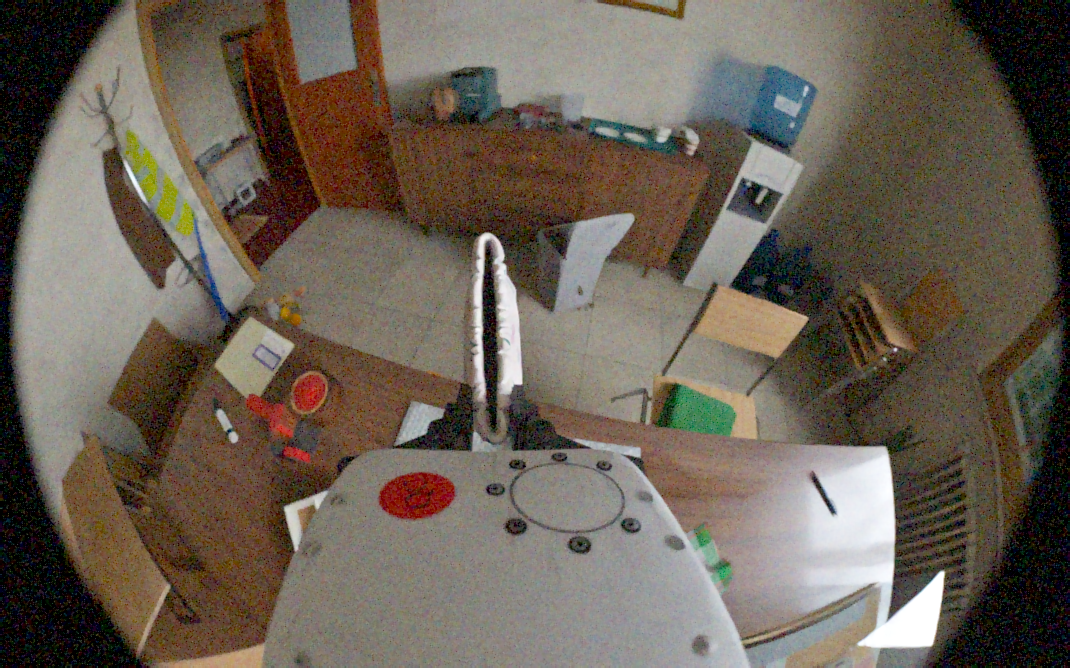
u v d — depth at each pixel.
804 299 1.685
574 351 1.436
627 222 1.111
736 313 0.677
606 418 0.485
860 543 0.279
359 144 1.637
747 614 0.258
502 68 1.281
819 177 1.198
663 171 1.165
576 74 1.244
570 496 0.070
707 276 1.631
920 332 0.720
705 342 1.509
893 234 0.983
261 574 0.243
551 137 1.163
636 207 1.347
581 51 1.136
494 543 0.051
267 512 0.317
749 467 0.425
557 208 1.464
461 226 1.696
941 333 0.565
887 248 1.046
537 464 0.086
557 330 1.506
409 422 0.456
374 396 0.480
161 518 0.206
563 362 1.397
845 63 0.627
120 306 0.542
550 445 0.111
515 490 0.071
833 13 0.453
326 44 1.049
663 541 0.054
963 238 0.427
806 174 1.227
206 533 0.244
